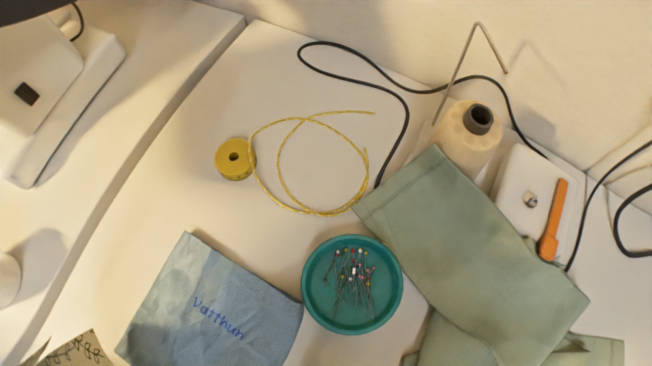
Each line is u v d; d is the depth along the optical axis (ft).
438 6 1.123
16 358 1.163
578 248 1.236
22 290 1.209
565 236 1.055
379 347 1.147
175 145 1.425
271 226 1.301
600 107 1.044
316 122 1.434
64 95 1.326
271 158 1.394
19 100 1.118
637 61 0.827
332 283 1.174
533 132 1.386
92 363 0.943
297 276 1.238
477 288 1.170
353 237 1.194
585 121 1.145
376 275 1.179
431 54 1.352
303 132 1.430
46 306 1.229
